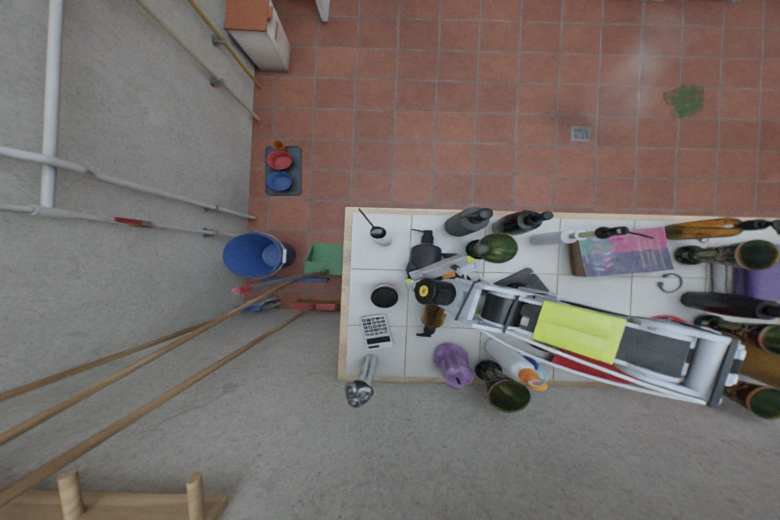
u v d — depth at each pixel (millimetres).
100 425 424
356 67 1347
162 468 344
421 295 360
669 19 1347
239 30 1088
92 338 672
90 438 332
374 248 587
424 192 1347
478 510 298
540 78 1347
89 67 639
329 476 338
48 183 541
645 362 225
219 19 1077
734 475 357
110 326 714
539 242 555
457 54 1347
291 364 676
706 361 202
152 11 744
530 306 296
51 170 544
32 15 538
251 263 1236
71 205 617
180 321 949
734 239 587
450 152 1347
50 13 537
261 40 1136
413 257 537
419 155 1347
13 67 515
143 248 797
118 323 735
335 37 1347
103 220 646
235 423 438
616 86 1347
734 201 1347
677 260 587
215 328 973
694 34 1347
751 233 587
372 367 527
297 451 380
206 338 859
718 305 513
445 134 1347
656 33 1347
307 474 341
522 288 502
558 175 1347
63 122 595
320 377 609
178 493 296
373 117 1347
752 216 1347
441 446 397
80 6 616
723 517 297
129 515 270
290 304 1347
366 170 1347
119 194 722
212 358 700
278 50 1209
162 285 869
